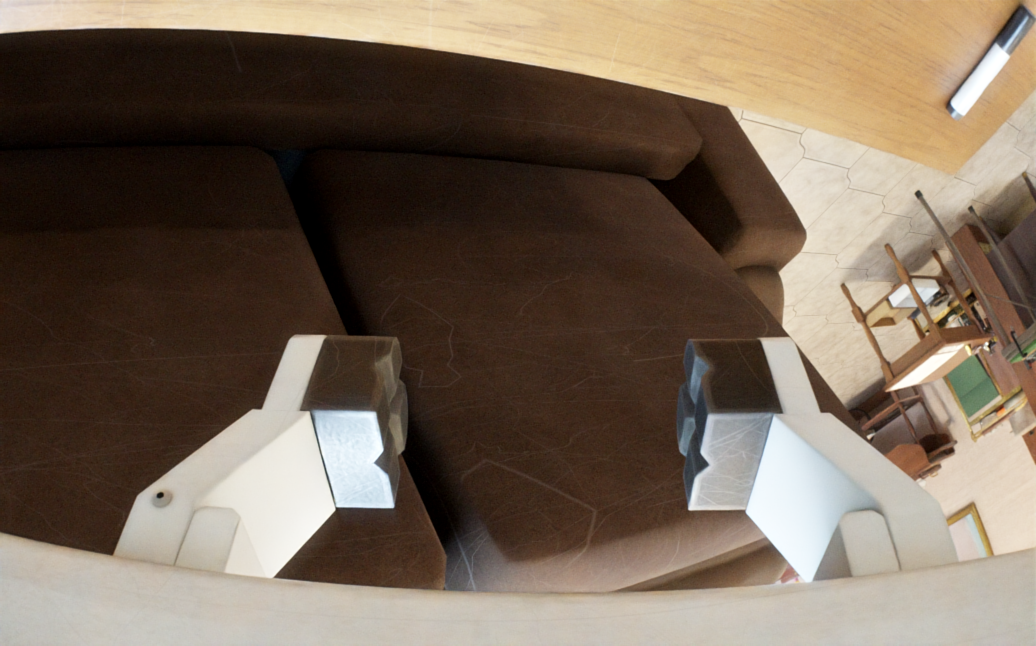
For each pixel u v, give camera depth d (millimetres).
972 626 54
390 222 782
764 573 818
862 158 2127
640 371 738
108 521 427
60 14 252
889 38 449
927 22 442
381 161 871
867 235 2638
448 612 61
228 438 88
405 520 524
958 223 2877
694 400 103
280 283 654
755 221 1092
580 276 824
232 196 722
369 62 886
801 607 59
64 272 555
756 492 97
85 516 422
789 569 5329
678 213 1054
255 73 791
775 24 411
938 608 56
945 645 53
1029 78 546
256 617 59
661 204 1054
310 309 645
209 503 81
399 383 112
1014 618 53
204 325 580
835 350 3763
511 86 988
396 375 106
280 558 95
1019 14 442
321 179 819
